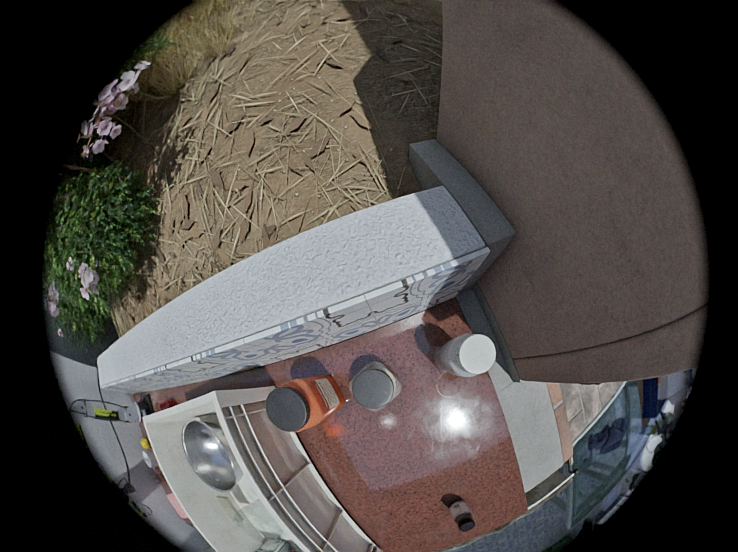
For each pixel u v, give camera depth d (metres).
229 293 0.309
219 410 0.243
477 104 0.232
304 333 0.326
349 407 0.429
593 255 0.159
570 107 0.099
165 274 0.408
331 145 0.412
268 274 0.313
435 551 0.221
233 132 0.367
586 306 0.187
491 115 0.222
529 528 0.508
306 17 0.281
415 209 0.330
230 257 0.430
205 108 0.330
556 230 0.211
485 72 0.172
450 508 0.278
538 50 0.076
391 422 0.408
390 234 0.316
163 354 0.277
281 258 0.321
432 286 0.339
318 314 0.281
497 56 0.132
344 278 0.297
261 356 0.381
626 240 0.105
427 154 0.384
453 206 0.326
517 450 0.356
